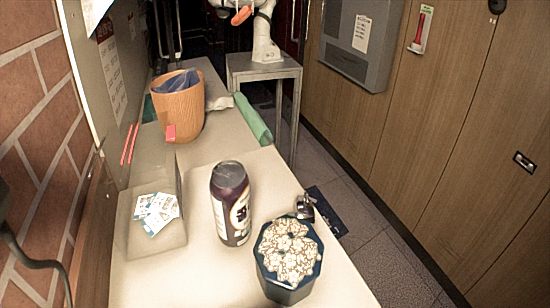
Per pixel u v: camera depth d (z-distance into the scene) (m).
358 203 1.773
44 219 0.180
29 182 0.163
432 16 0.983
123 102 0.604
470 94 0.879
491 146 0.809
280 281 0.264
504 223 0.766
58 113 0.244
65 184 0.242
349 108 1.854
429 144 1.186
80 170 0.297
